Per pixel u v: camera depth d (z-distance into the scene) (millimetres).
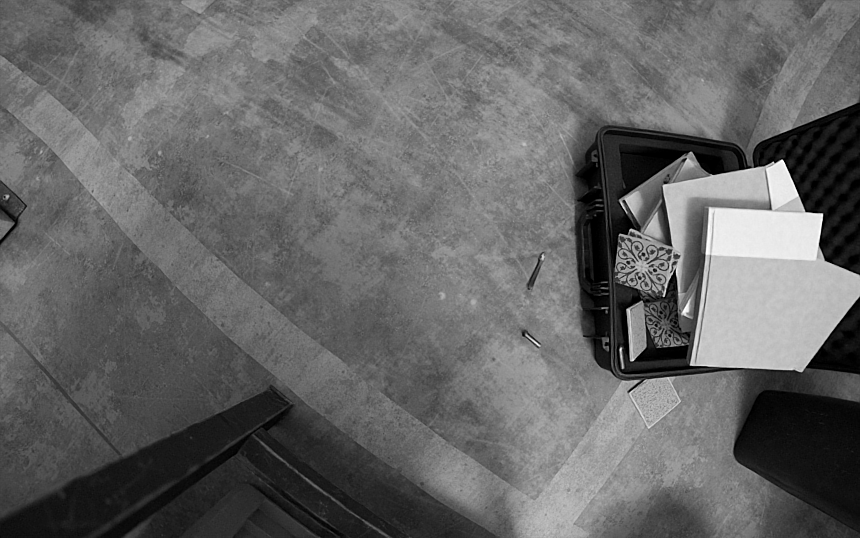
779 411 611
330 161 729
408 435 669
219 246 703
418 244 713
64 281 683
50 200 705
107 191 710
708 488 665
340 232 712
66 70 748
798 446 538
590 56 778
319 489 485
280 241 707
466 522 651
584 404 684
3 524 182
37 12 767
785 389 695
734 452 671
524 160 740
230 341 681
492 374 687
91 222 701
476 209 725
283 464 487
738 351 491
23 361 657
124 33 764
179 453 340
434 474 661
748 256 462
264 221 711
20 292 676
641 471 669
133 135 729
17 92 737
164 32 765
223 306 688
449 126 745
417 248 712
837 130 513
